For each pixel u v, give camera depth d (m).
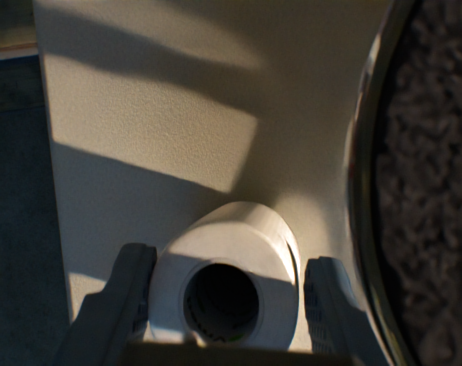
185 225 0.241
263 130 0.236
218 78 0.237
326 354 0.073
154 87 0.240
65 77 0.244
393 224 0.082
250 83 0.236
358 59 0.231
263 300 0.163
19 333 1.184
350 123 0.084
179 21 0.237
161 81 0.239
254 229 0.164
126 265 0.168
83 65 0.242
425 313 0.082
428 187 0.081
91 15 0.241
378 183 0.081
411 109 0.080
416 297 0.082
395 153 0.081
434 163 0.080
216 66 0.237
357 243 0.083
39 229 1.170
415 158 0.081
